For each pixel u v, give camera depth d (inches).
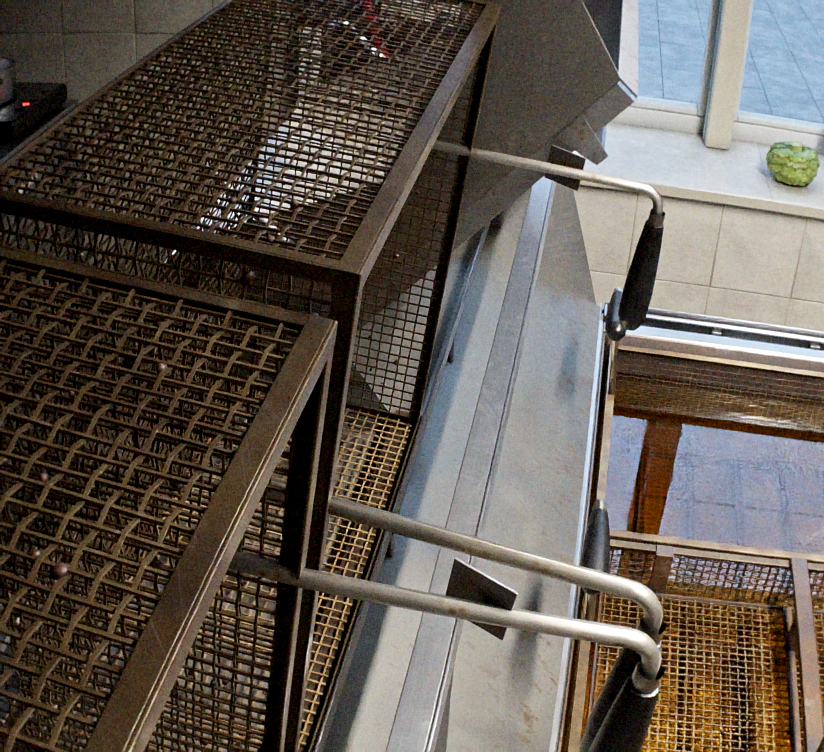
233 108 24.91
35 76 101.43
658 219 39.37
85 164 21.47
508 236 67.10
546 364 59.42
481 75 37.65
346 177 22.72
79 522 13.28
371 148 65.14
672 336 67.81
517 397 55.34
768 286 100.41
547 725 40.93
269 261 19.38
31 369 19.38
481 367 55.11
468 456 37.58
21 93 96.66
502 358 42.88
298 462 19.55
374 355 52.68
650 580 52.67
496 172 40.90
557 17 37.21
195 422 15.31
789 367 66.91
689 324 70.27
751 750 44.71
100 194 20.55
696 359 66.94
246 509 13.93
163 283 17.99
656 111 107.56
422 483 46.16
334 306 19.65
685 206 97.72
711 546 52.45
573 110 39.02
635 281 40.68
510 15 37.47
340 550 39.22
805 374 66.05
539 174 40.64
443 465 47.87
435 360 53.03
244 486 14.21
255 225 20.35
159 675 11.45
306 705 33.48
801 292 100.07
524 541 47.82
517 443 52.58
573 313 65.60
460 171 39.80
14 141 91.96
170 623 12.08
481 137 40.24
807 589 49.41
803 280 99.36
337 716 35.22
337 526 40.30
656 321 71.12
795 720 45.89
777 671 48.63
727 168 100.28
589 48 37.62
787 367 66.94
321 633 36.09
